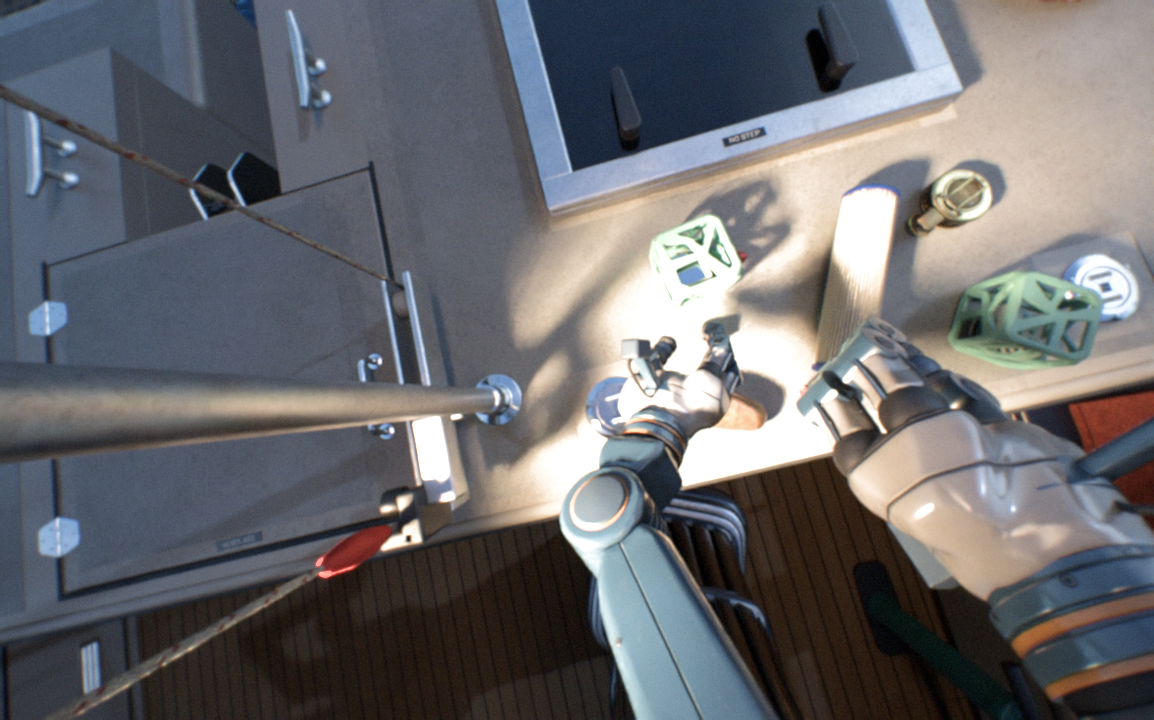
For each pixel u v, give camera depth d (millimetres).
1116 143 577
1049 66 600
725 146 592
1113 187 571
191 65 987
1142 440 142
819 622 1376
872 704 1330
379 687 1500
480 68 701
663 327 613
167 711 1573
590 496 312
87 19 1032
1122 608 126
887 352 196
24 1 1223
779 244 610
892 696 1327
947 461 157
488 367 633
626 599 248
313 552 628
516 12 659
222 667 1571
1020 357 510
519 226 657
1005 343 497
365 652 1521
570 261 641
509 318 640
